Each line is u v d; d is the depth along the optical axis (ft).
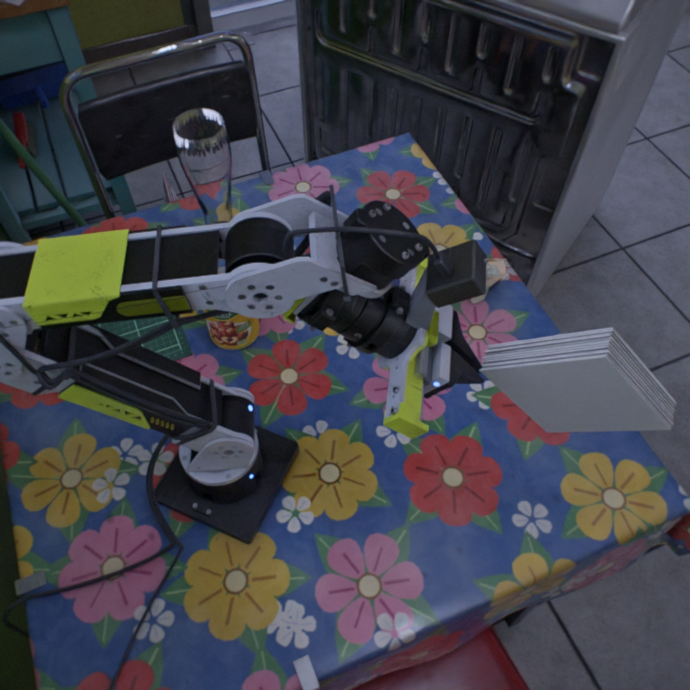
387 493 2.780
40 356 1.899
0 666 2.886
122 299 1.661
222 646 2.458
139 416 2.166
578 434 2.925
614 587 4.933
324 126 5.922
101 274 1.686
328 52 5.310
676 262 6.706
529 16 4.207
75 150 6.726
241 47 4.357
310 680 2.385
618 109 4.913
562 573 2.677
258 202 3.781
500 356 2.026
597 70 4.205
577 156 4.611
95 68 4.066
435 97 4.998
